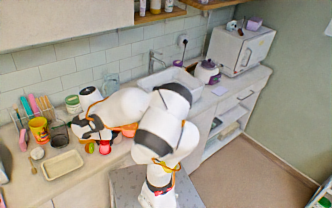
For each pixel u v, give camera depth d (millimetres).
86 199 1231
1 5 769
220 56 1938
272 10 1967
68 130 1314
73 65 1392
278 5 1919
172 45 1885
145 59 1762
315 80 1902
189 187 1187
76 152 1173
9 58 1146
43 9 849
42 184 1047
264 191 2164
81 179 1102
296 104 2084
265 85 2246
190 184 1201
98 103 917
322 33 1760
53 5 864
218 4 1618
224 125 2224
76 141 1257
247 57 1854
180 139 640
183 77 1736
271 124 2343
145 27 1606
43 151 1151
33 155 1114
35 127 1214
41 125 1229
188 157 1884
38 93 1337
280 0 1896
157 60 1587
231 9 2176
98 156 1194
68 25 937
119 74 1666
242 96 1984
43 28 882
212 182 2183
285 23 1925
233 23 1849
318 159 2109
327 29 1729
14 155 1152
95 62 1482
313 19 1772
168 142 590
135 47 1637
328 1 1678
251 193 2134
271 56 2106
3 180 1013
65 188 1059
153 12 1490
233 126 2503
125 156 1249
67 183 1062
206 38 2149
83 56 1405
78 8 930
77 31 975
